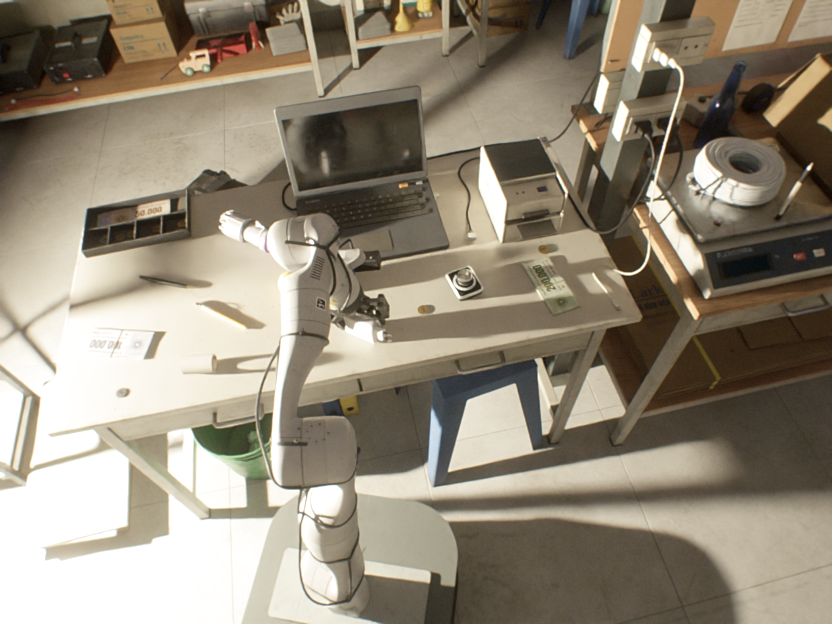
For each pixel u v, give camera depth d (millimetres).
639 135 1067
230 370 1145
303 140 1308
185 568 1630
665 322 1708
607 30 1356
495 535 1658
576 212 1366
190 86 2732
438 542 1369
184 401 1107
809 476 1720
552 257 1287
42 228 2453
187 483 1624
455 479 1758
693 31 943
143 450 1337
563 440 1819
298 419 764
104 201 2537
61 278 2283
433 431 1585
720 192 1150
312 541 876
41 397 1969
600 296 1220
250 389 1118
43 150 2768
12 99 2671
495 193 1273
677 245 1199
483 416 1877
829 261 1145
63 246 2386
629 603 1540
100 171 2658
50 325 2148
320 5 3206
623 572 1586
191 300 1251
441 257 1298
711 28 945
